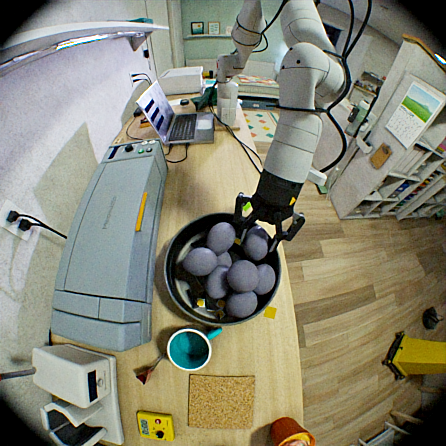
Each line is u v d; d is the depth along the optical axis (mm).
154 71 1119
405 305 1063
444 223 1656
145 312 312
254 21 239
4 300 171
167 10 1103
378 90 703
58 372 153
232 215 398
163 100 676
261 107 2768
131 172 383
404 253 1368
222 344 325
